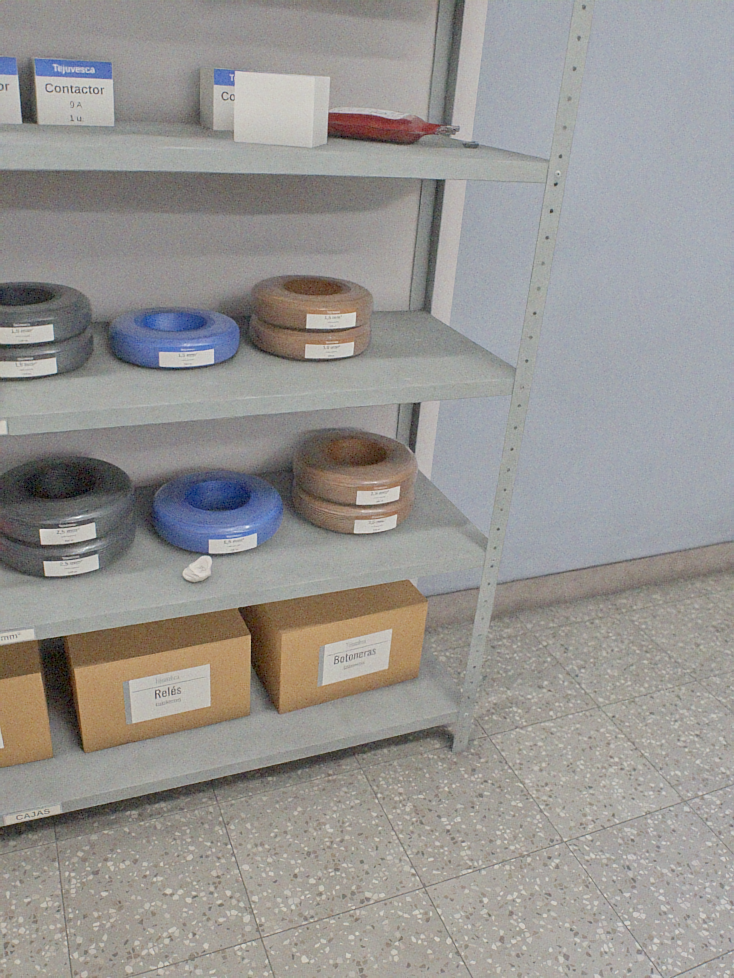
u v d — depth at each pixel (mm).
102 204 1398
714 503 2370
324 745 1597
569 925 1406
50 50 1264
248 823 1552
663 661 2091
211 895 1409
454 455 1930
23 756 1472
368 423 1801
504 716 1869
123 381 1226
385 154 1121
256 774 1662
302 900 1414
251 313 1588
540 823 1603
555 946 1369
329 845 1522
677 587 2410
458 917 1407
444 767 1718
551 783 1698
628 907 1445
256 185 1482
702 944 1387
